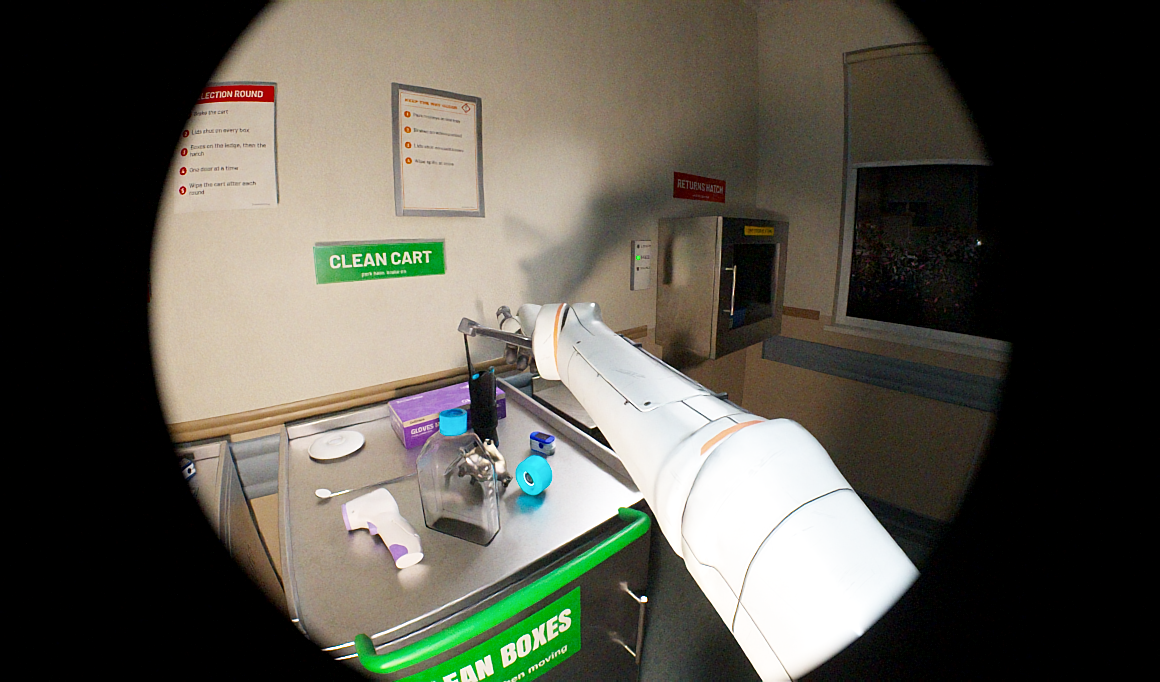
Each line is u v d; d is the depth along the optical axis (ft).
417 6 2.876
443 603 1.366
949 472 4.672
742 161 6.317
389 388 3.178
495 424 2.536
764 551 0.391
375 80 2.790
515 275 3.845
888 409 5.398
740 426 0.534
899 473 5.286
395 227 3.068
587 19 3.964
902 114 4.886
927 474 4.944
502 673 1.577
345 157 2.752
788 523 0.394
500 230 3.675
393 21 2.785
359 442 2.491
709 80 5.477
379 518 1.698
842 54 5.255
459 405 2.725
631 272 4.881
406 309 3.213
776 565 0.376
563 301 4.279
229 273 2.364
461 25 3.138
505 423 2.894
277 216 2.518
